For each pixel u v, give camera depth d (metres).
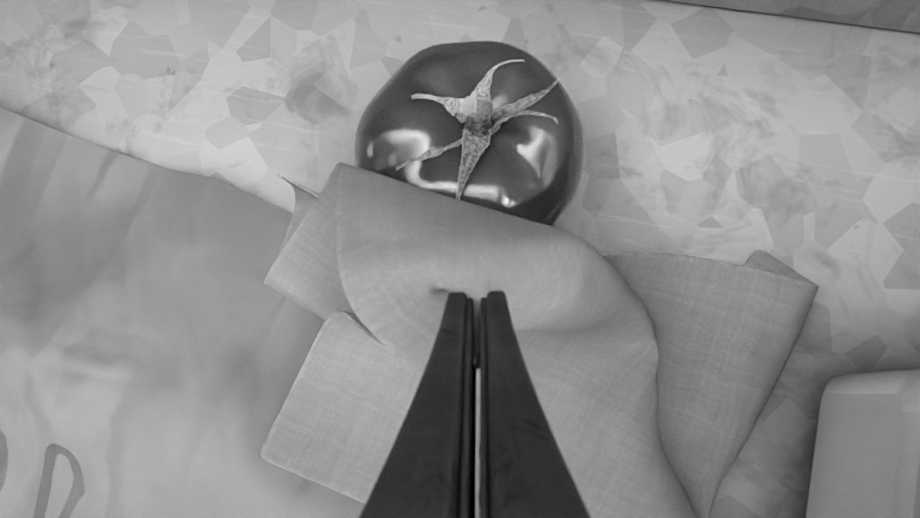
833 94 0.281
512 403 0.114
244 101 0.306
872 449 0.199
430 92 0.235
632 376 0.253
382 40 0.304
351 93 0.301
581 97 0.291
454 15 0.302
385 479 0.103
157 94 0.310
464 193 0.226
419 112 0.230
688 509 0.249
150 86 0.311
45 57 0.319
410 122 0.229
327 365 0.272
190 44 0.312
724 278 0.255
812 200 0.276
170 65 0.312
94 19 0.319
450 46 0.243
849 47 0.283
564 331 0.255
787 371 0.267
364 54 0.304
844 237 0.272
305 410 0.270
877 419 0.199
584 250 0.202
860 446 0.206
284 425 0.266
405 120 0.230
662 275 0.259
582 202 0.284
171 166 0.304
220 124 0.305
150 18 0.316
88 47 0.317
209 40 0.312
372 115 0.237
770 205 0.277
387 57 0.302
